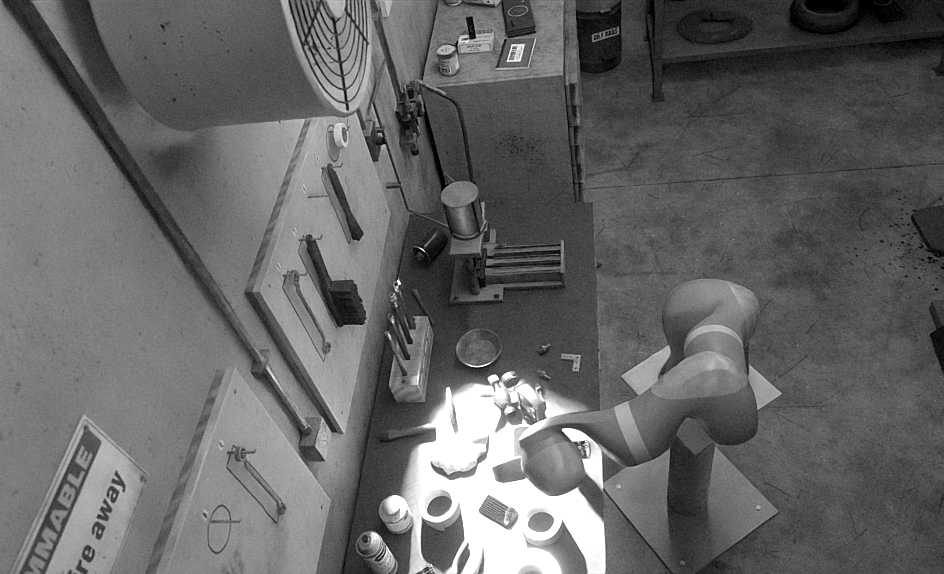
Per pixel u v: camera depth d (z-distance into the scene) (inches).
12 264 39.08
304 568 69.29
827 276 134.71
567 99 125.94
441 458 85.16
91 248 45.14
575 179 139.29
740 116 166.46
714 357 62.19
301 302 71.64
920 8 166.42
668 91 176.45
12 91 39.67
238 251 63.17
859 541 104.79
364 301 90.13
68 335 42.86
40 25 40.60
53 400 41.45
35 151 41.07
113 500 45.72
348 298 77.10
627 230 150.17
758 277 137.17
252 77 44.72
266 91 45.73
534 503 78.97
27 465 39.39
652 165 161.11
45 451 40.68
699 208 150.70
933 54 168.87
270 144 70.31
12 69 39.74
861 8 165.23
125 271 48.22
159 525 50.43
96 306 45.32
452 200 91.63
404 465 86.55
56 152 42.64
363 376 93.27
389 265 106.80
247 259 64.68
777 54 178.46
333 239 80.89
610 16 174.96
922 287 129.83
